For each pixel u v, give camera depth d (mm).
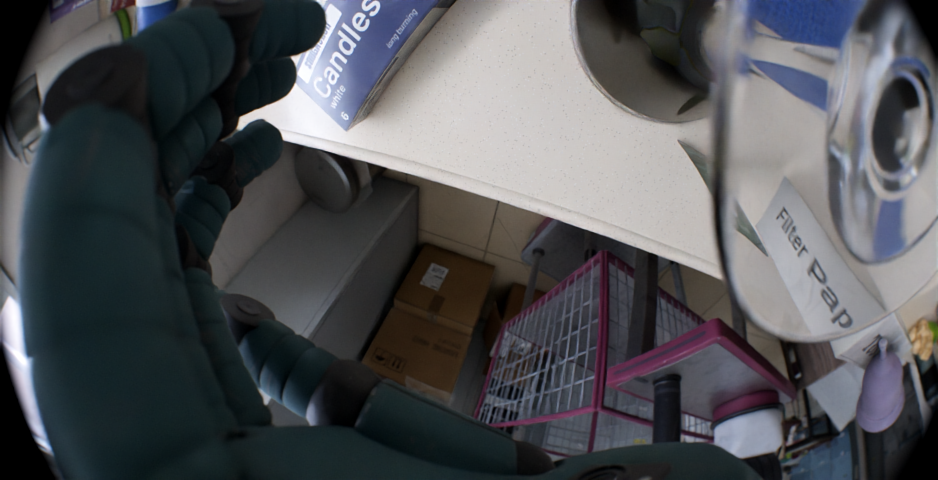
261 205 950
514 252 1502
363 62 151
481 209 1382
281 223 1099
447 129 195
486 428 58
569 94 155
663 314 754
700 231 181
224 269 819
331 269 983
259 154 61
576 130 169
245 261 927
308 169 890
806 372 340
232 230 827
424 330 1372
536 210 214
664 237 196
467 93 173
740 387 334
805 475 1397
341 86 165
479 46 151
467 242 1555
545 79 154
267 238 1032
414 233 1561
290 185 1089
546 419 502
